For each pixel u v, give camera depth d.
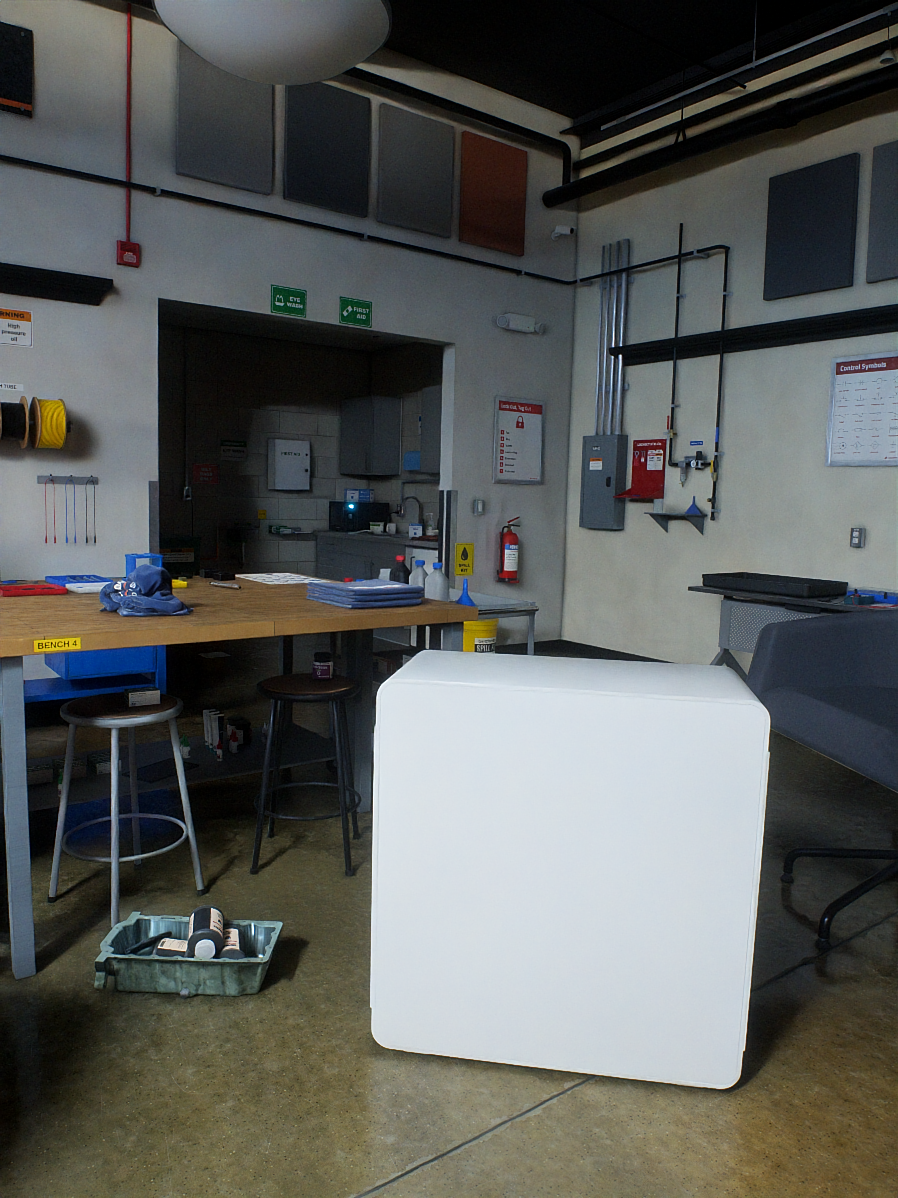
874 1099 1.841
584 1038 1.892
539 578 7.166
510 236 6.550
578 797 1.836
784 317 5.573
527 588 7.099
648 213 6.418
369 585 3.011
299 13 3.124
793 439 5.568
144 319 5.079
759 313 5.718
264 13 3.108
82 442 4.950
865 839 3.333
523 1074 1.913
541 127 6.677
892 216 4.927
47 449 4.843
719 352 5.970
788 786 3.957
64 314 4.816
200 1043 1.987
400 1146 1.684
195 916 2.248
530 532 7.053
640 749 1.804
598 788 1.827
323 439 8.467
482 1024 1.928
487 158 6.347
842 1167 1.643
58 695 4.550
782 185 5.475
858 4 4.822
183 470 7.681
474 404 6.581
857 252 5.158
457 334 6.419
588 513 6.897
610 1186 1.592
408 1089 1.853
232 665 6.397
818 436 5.427
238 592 3.196
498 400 6.696
